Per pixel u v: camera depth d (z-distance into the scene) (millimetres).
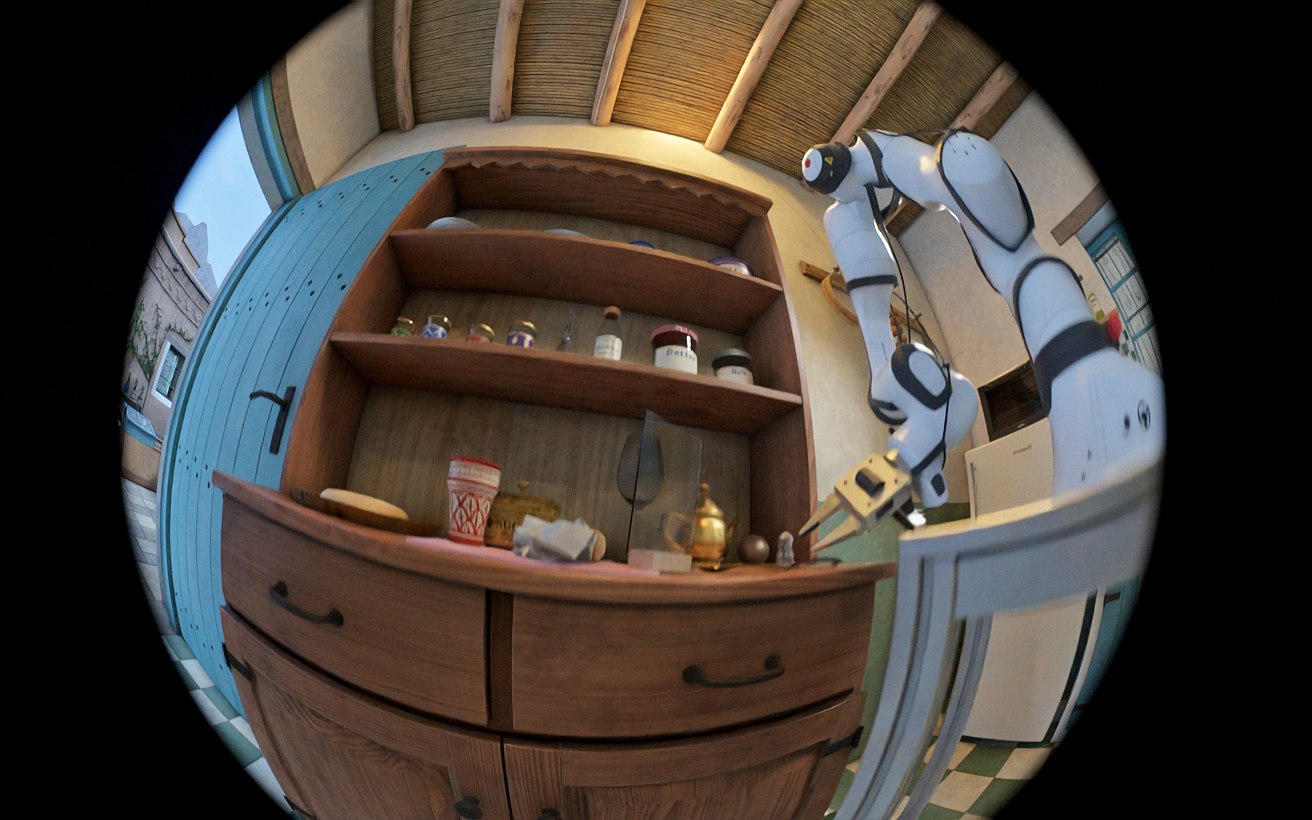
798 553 577
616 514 713
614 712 264
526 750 225
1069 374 104
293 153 458
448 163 661
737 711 286
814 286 1148
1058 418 125
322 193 691
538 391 671
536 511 524
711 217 941
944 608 113
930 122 748
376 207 651
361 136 868
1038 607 58
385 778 146
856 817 73
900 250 1653
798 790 249
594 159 750
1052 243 469
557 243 649
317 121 461
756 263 882
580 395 679
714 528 560
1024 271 138
